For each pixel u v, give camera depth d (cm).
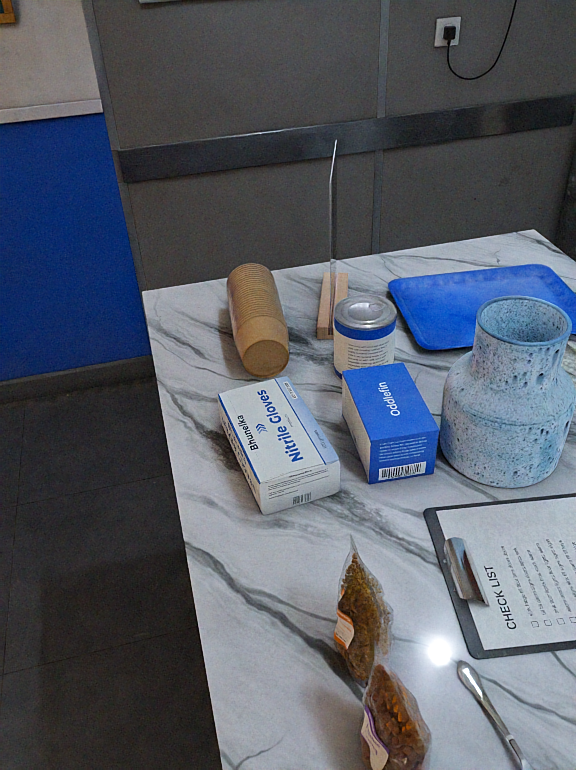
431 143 246.5
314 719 73.0
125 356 267.0
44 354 257.5
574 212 268.4
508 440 91.8
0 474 233.8
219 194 237.8
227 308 140.0
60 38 198.0
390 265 151.8
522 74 239.7
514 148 256.1
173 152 224.1
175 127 220.8
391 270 150.0
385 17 216.9
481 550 89.0
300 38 214.4
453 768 68.5
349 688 75.5
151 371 272.7
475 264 150.6
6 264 233.4
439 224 267.4
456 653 78.3
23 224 226.9
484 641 78.8
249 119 225.2
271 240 253.2
